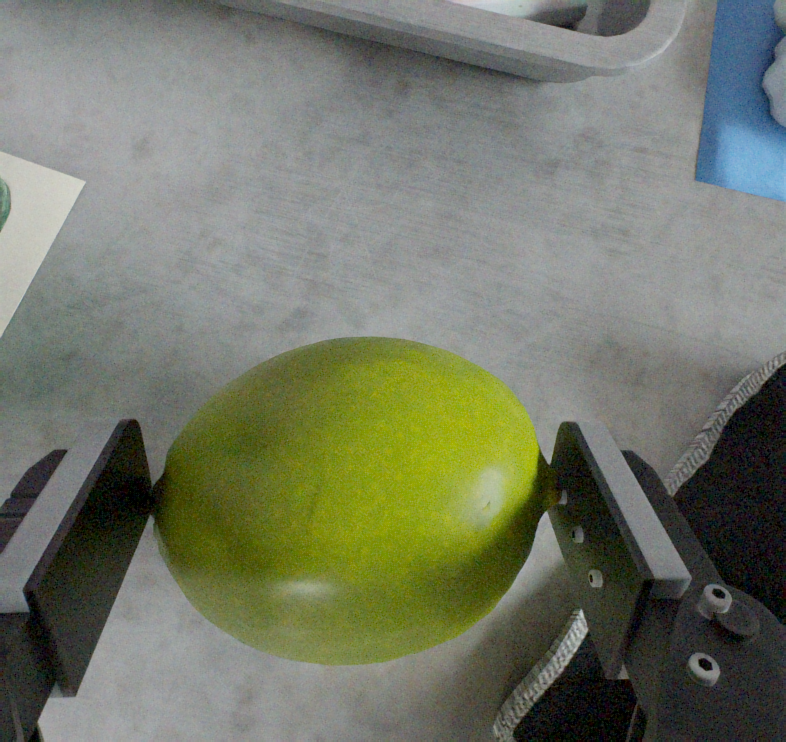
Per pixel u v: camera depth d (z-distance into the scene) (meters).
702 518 0.146
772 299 0.166
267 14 0.170
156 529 0.108
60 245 0.156
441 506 0.087
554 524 0.115
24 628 0.073
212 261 0.157
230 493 0.089
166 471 0.101
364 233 0.162
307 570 0.085
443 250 0.163
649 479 0.103
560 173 0.170
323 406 0.090
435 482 0.087
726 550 0.145
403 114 0.171
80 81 0.167
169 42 0.172
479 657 0.139
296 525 0.085
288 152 0.166
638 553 0.083
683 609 0.075
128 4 0.174
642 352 0.160
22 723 0.073
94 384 0.148
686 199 0.171
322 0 0.146
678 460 0.154
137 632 0.136
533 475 0.099
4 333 0.150
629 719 0.133
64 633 0.080
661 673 0.069
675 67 0.181
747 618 0.072
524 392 0.155
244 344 0.153
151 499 0.109
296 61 0.173
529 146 0.172
